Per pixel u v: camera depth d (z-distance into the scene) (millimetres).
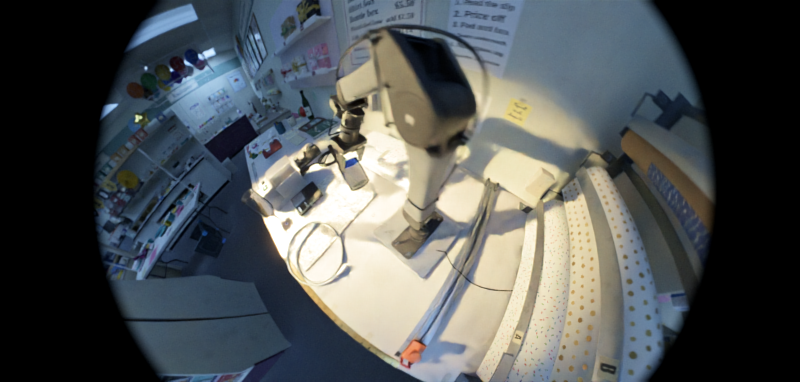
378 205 501
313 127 866
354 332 244
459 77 115
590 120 169
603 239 101
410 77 87
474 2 150
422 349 202
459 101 108
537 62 185
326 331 712
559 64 150
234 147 2270
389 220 456
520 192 505
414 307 299
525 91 262
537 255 270
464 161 602
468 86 118
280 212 463
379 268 369
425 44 100
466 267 350
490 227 442
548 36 121
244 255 981
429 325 262
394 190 542
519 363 100
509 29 164
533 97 257
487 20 175
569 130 233
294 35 374
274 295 811
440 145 129
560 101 208
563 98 197
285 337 583
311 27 353
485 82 89
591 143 196
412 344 212
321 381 395
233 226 1181
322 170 611
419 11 227
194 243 811
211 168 1272
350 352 622
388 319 276
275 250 1107
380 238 418
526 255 327
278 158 693
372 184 559
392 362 194
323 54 468
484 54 253
